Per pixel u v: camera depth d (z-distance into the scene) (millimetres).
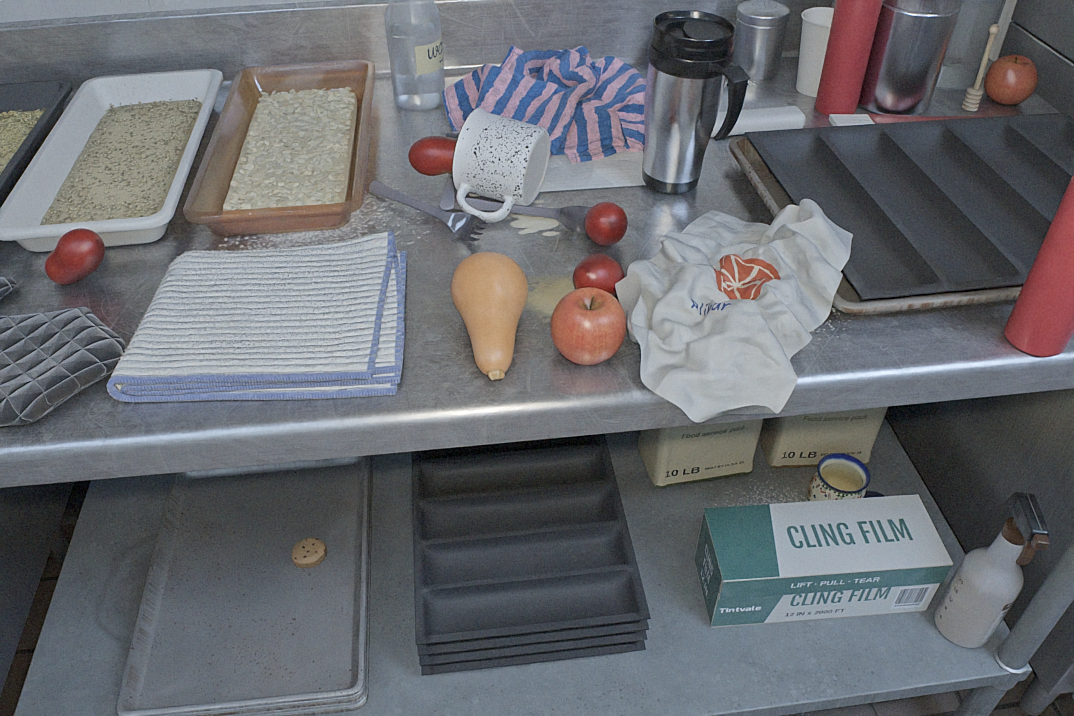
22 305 805
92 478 693
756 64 1163
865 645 1260
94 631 1282
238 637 1229
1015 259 797
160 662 1199
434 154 893
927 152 1005
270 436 687
